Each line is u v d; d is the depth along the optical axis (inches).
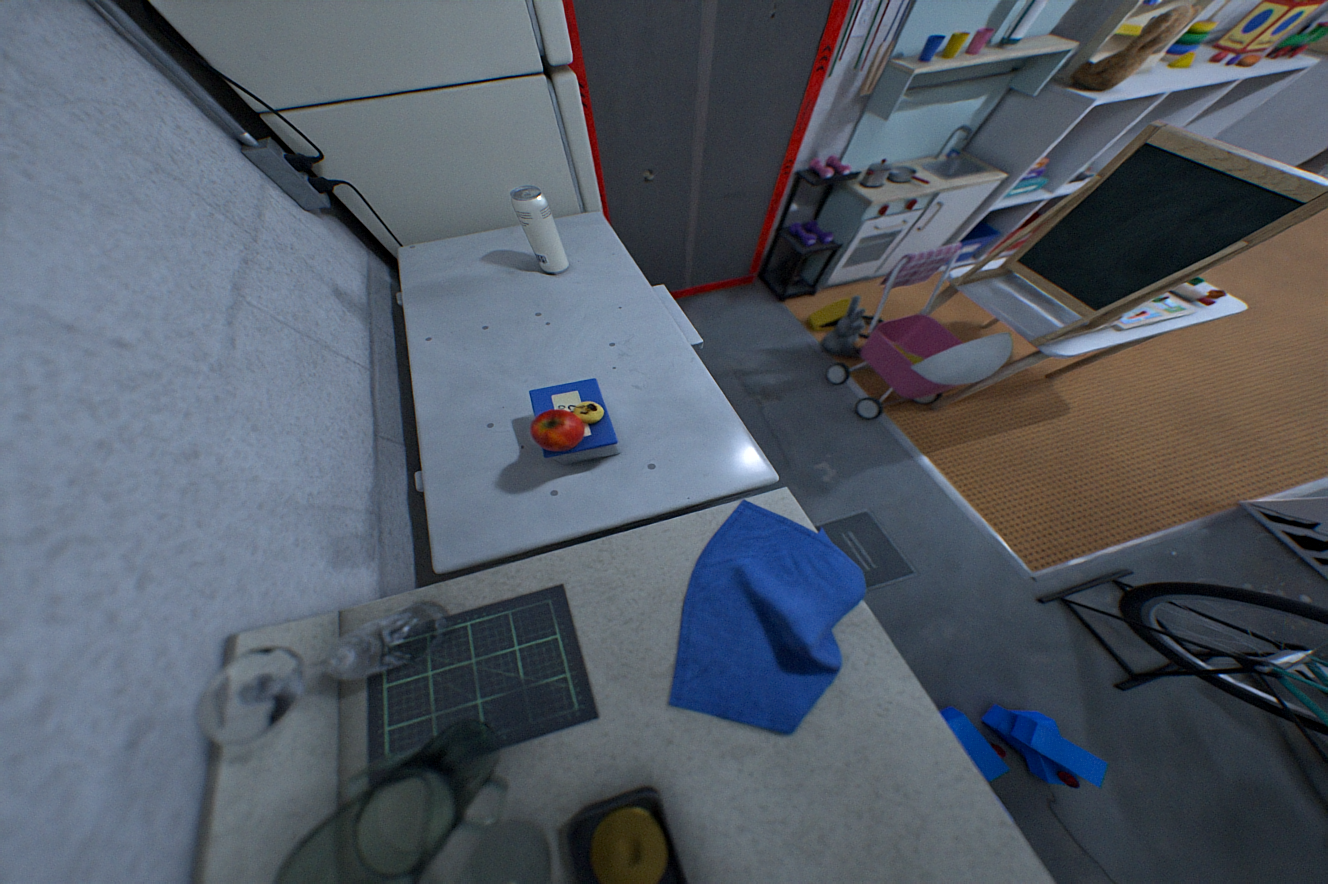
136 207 13.71
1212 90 48.20
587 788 11.26
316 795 10.86
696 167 45.86
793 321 66.85
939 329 46.96
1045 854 32.40
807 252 57.53
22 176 10.85
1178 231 28.69
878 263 65.96
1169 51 47.75
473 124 23.69
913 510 48.45
